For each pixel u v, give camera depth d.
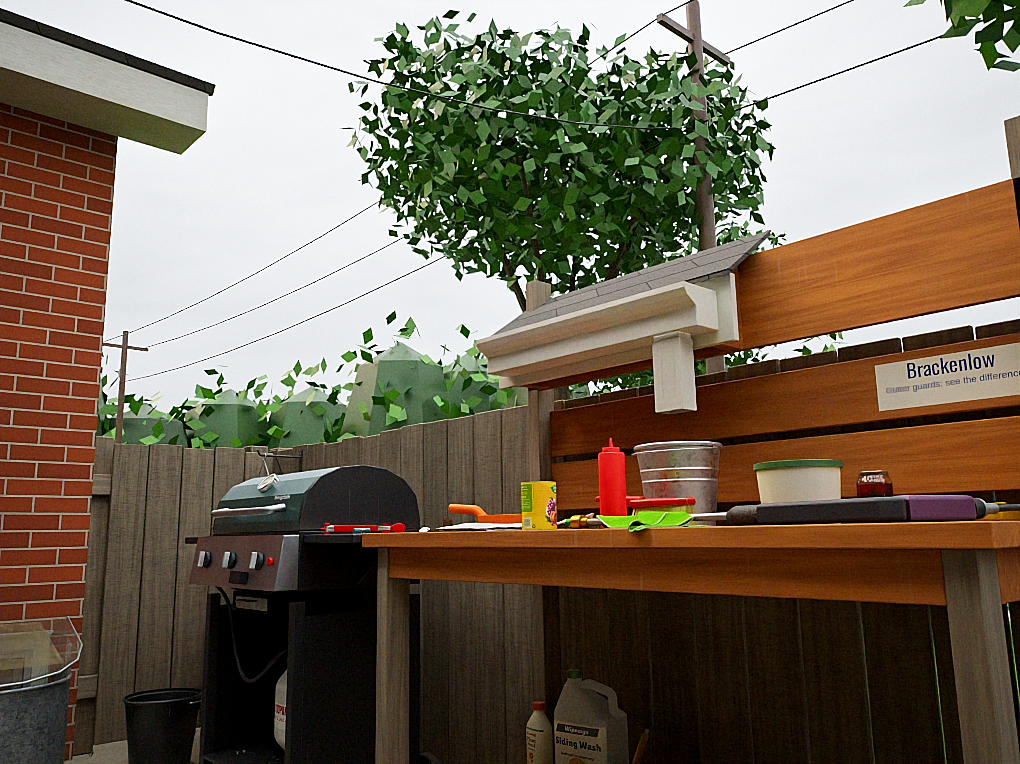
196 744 3.411
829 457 1.836
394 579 2.051
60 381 3.367
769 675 1.932
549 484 1.743
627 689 2.235
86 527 3.353
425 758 2.548
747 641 1.984
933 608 1.681
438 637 2.865
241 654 2.821
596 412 2.371
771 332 1.920
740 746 1.968
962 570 1.071
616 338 2.015
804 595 1.233
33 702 2.737
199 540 2.768
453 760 2.736
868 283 1.759
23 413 3.260
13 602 3.145
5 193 3.331
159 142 3.729
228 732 2.753
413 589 3.002
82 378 3.425
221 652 2.776
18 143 3.391
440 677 2.833
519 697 2.538
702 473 1.805
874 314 1.742
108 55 3.383
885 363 1.765
